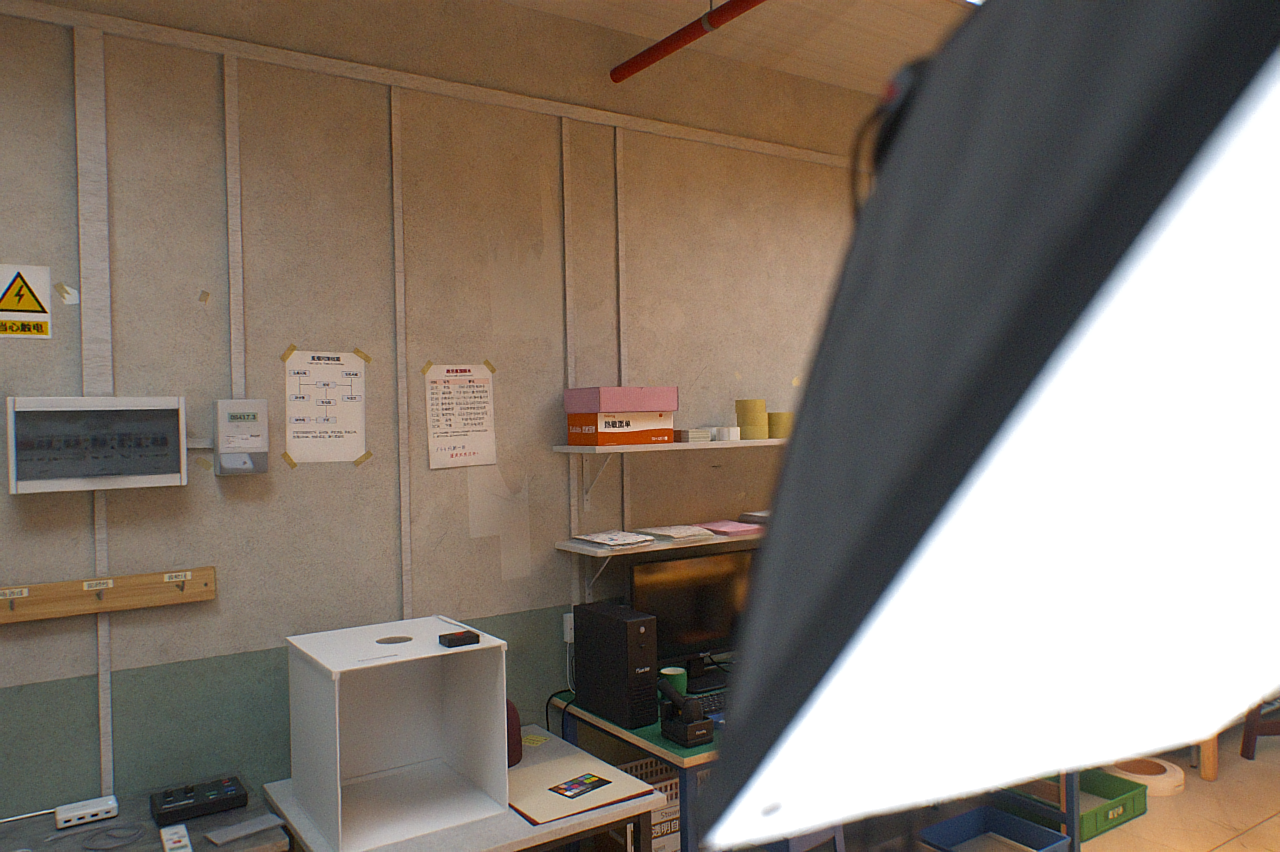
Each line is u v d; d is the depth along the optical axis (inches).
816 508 24.26
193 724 93.83
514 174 113.95
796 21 120.78
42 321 86.89
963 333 18.37
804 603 22.86
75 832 81.63
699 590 118.59
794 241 139.49
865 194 147.98
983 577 18.57
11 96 85.73
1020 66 19.22
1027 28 19.35
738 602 122.12
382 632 94.48
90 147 88.15
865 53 132.04
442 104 108.87
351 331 102.85
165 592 91.37
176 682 93.00
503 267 113.06
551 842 86.59
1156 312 13.75
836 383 26.05
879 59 134.40
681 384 127.74
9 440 82.90
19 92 86.07
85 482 86.09
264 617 97.64
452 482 109.27
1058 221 15.74
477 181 111.25
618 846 111.58
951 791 28.26
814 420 26.74
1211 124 11.68
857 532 21.07
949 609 19.15
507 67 113.52
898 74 30.55
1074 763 30.24
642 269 124.30
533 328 115.25
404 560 105.44
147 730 91.56
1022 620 20.75
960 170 21.54
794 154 138.52
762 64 135.35
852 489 22.33
